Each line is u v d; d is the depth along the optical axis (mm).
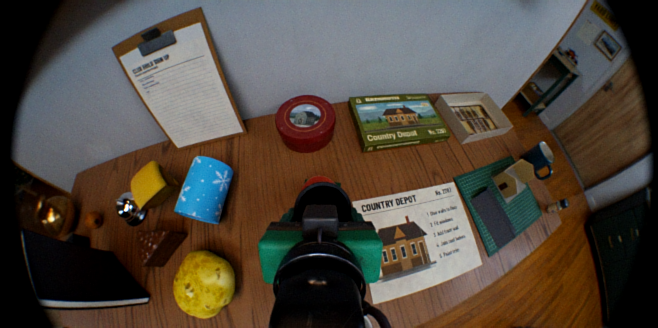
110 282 204
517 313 784
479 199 388
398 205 394
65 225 250
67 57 145
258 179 414
